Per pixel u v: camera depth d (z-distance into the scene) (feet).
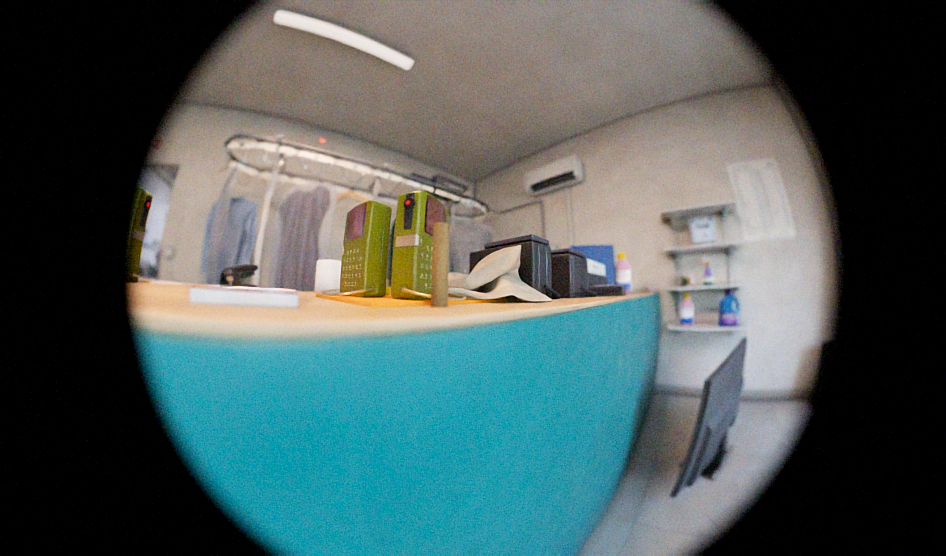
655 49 3.042
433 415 0.316
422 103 5.953
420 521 0.257
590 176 6.972
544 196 8.396
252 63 2.569
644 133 5.464
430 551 0.248
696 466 1.470
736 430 2.125
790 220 2.386
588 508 1.038
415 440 0.287
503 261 1.010
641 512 1.460
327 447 0.197
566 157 7.696
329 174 6.610
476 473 0.363
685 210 4.299
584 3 2.433
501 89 5.456
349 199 7.180
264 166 4.923
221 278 0.838
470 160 9.595
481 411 0.388
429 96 5.672
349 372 0.238
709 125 3.861
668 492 1.608
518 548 0.450
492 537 0.372
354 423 0.230
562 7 2.656
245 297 0.296
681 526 0.969
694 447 1.455
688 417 3.226
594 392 0.857
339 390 0.225
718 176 3.912
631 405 1.769
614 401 1.167
